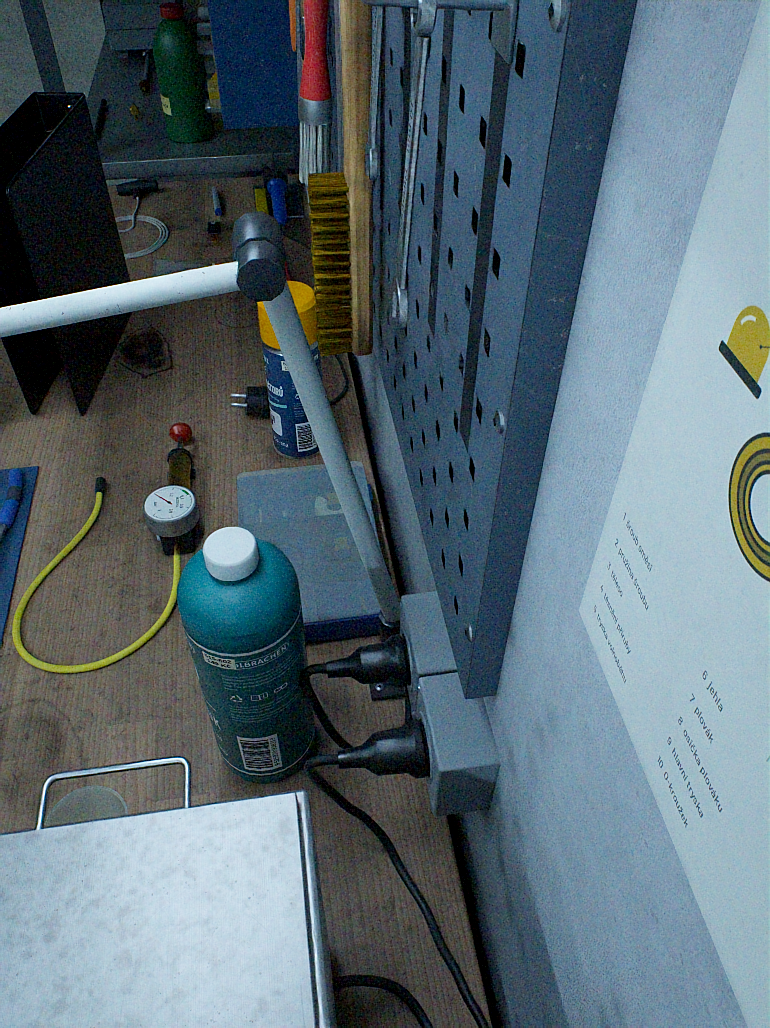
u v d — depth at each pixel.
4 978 0.334
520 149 0.282
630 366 0.258
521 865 0.478
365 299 0.549
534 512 0.378
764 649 0.198
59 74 1.344
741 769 0.214
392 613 0.656
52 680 0.733
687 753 0.245
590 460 0.301
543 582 0.375
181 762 0.407
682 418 0.226
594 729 0.328
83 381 0.990
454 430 0.441
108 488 0.909
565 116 0.248
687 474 0.226
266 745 0.613
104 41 1.960
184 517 0.793
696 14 0.200
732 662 0.213
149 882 0.361
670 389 0.231
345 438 0.972
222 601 0.506
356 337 0.571
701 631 0.228
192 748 0.687
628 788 0.298
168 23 1.399
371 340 0.576
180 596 0.522
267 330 0.825
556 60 0.241
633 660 0.278
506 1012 0.570
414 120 0.296
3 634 0.768
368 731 0.699
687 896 0.258
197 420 0.994
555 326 0.304
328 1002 0.339
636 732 0.282
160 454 0.950
